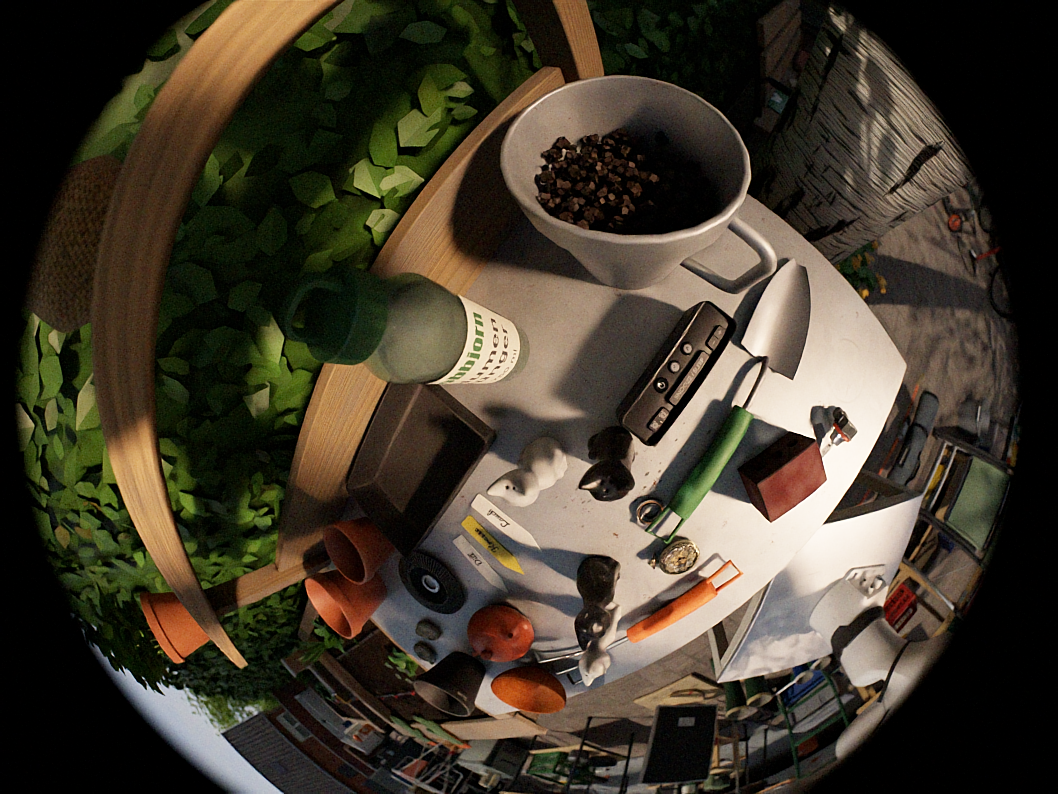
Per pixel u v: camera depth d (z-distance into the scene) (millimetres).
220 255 170
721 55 435
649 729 901
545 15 97
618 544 279
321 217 243
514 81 284
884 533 188
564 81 179
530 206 143
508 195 267
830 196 194
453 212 232
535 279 309
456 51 181
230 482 312
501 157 149
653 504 261
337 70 132
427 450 357
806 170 204
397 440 375
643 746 882
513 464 320
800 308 202
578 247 153
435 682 269
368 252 360
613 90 132
